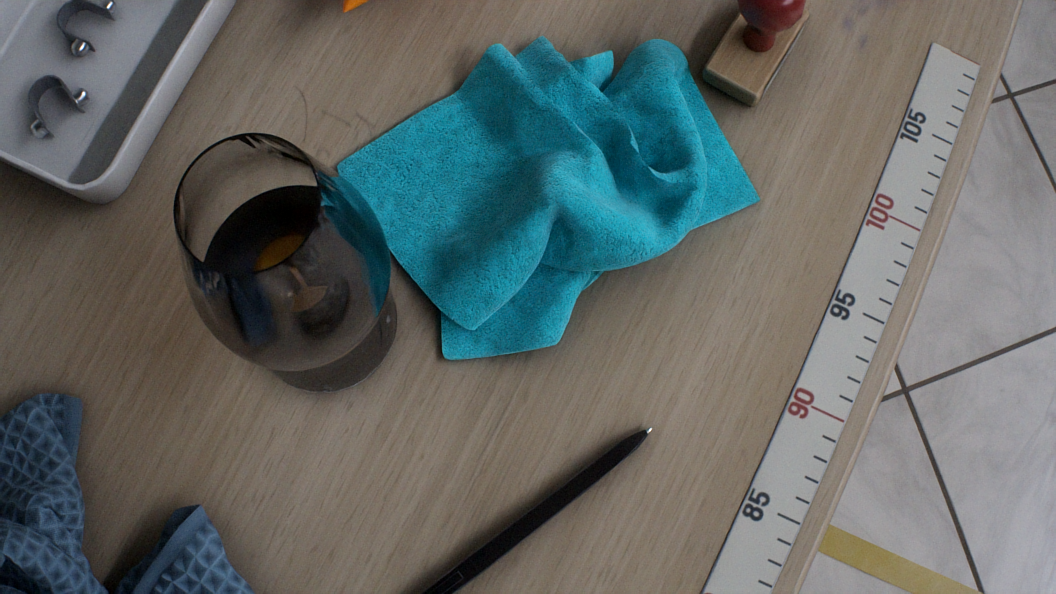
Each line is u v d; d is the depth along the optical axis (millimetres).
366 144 551
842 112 552
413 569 493
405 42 567
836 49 563
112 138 552
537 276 519
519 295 519
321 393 517
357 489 504
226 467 507
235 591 474
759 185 542
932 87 555
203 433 512
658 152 526
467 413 513
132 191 547
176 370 520
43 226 542
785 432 507
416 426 512
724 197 537
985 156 1472
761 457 505
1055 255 1431
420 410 514
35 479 487
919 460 1358
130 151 528
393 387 517
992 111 1491
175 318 528
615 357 519
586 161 515
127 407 516
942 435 1366
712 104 554
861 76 558
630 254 499
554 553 495
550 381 517
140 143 536
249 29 571
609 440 509
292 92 560
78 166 548
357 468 507
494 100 544
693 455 506
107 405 516
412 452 508
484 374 518
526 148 536
